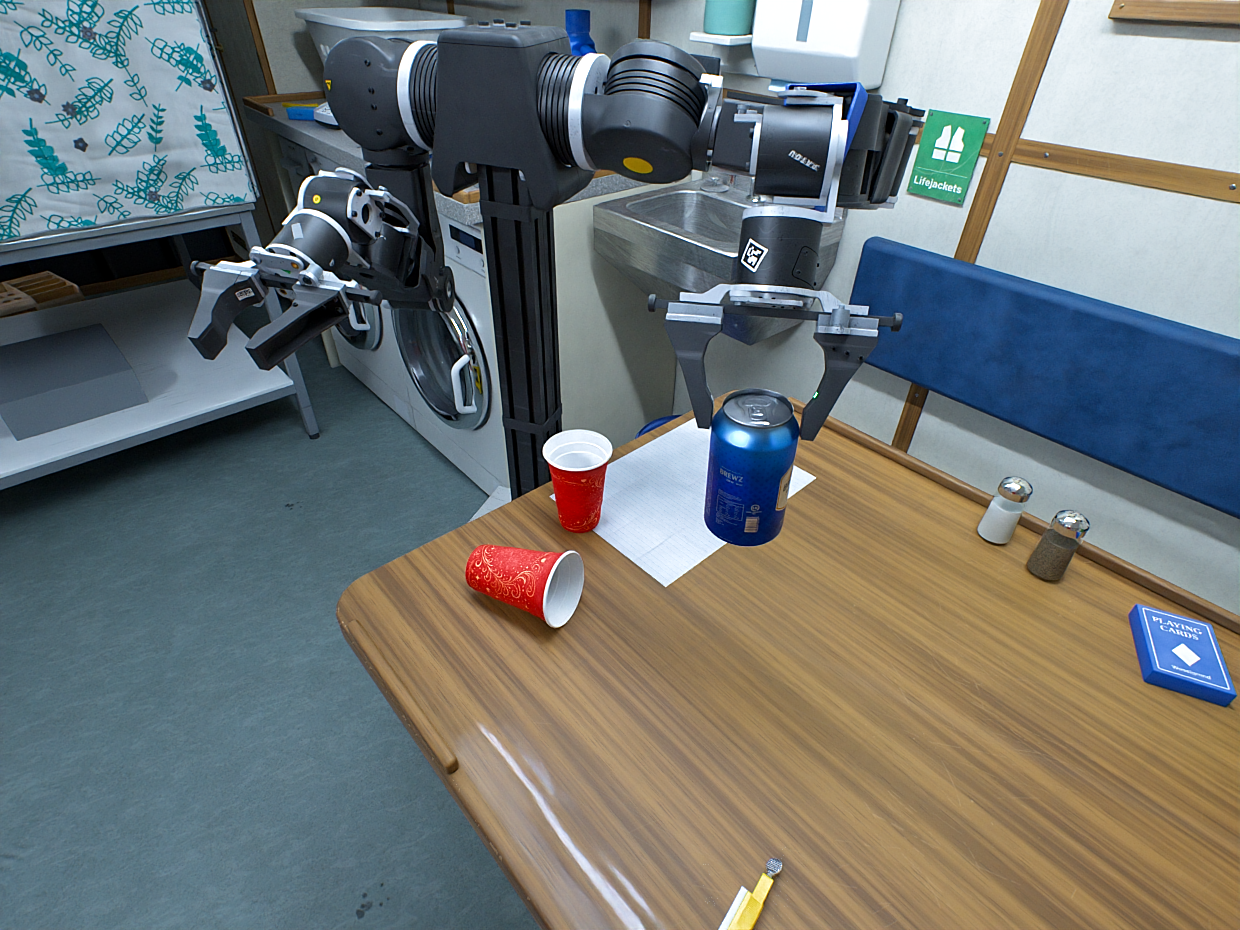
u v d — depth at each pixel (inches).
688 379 19.44
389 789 51.10
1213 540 44.97
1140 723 24.55
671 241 51.51
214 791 50.79
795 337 63.97
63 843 47.81
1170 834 21.47
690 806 21.73
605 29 66.82
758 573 30.03
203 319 21.56
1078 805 22.10
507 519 32.55
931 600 29.00
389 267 28.23
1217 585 45.84
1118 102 39.87
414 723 23.32
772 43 49.59
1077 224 43.66
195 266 23.58
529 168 26.45
